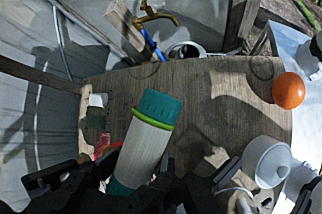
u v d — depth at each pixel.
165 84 0.262
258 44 0.469
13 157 0.134
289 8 0.630
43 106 0.330
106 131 0.283
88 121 0.309
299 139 0.199
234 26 0.506
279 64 0.172
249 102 0.192
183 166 0.213
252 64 0.200
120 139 0.276
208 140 0.208
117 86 0.311
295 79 0.100
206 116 0.218
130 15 0.316
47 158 0.303
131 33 0.346
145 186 0.052
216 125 0.208
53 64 0.376
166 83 0.261
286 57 0.265
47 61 0.341
